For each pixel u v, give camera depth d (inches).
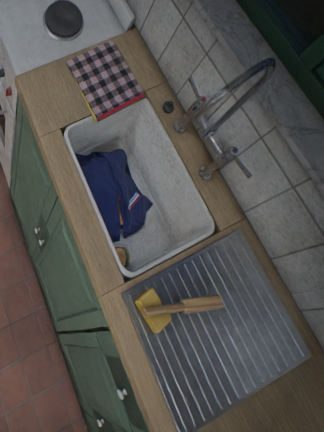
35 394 60.09
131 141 43.14
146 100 37.77
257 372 28.26
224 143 33.33
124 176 41.11
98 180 40.27
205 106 25.24
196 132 36.54
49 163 35.15
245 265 31.16
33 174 44.69
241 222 33.09
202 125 33.07
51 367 61.60
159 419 27.31
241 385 27.91
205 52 32.56
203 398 27.57
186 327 29.27
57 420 58.75
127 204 38.49
